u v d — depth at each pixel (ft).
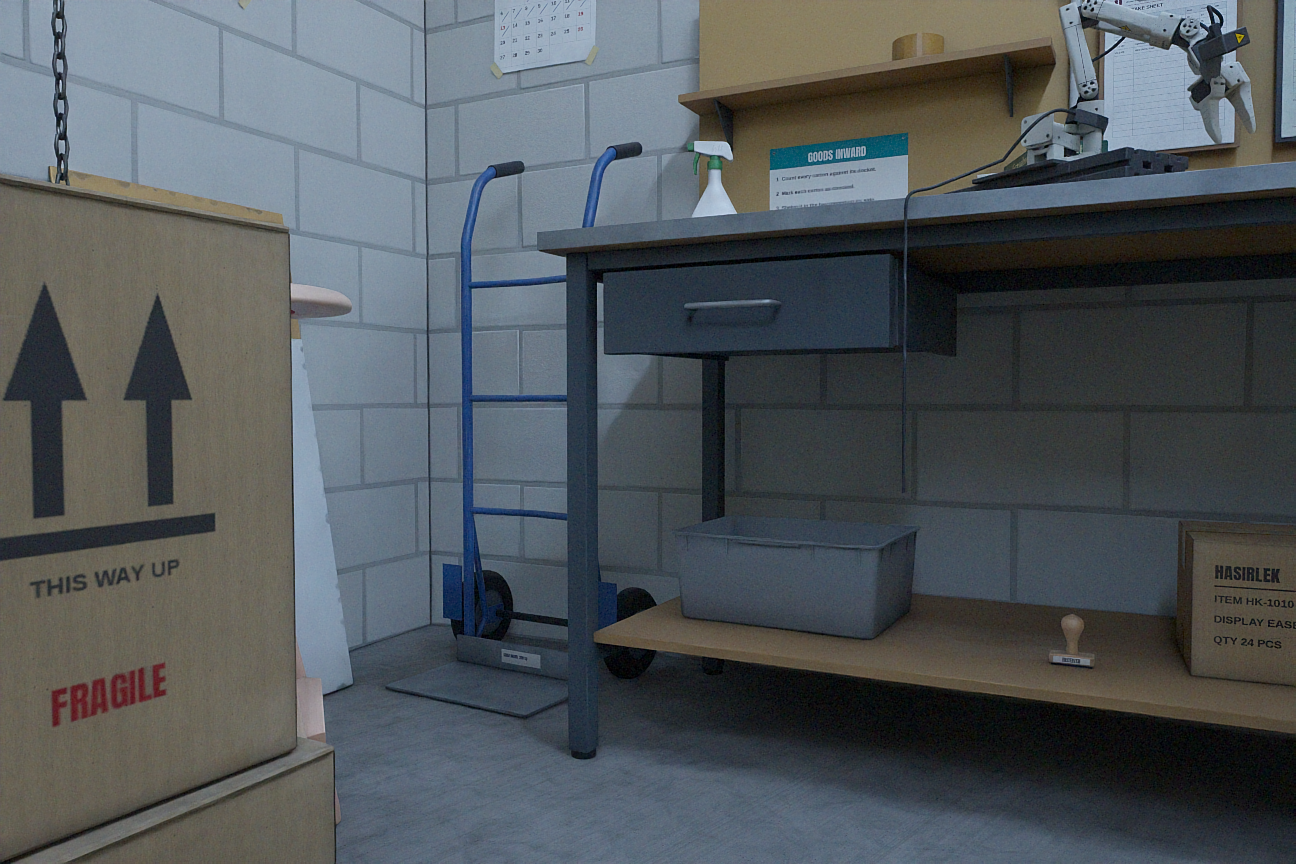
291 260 7.281
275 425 1.183
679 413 7.571
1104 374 6.200
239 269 1.136
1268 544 4.495
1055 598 6.373
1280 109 5.549
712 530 6.323
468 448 7.399
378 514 8.147
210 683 1.112
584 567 5.463
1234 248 5.308
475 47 8.336
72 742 0.978
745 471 7.332
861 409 6.922
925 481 6.727
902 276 4.832
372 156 8.020
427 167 8.617
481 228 8.369
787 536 6.455
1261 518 5.841
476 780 5.228
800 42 6.894
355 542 7.913
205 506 1.103
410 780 5.230
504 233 8.262
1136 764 5.433
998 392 6.496
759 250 4.948
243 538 1.146
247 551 1.152
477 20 8.321
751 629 5.585
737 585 5.674
